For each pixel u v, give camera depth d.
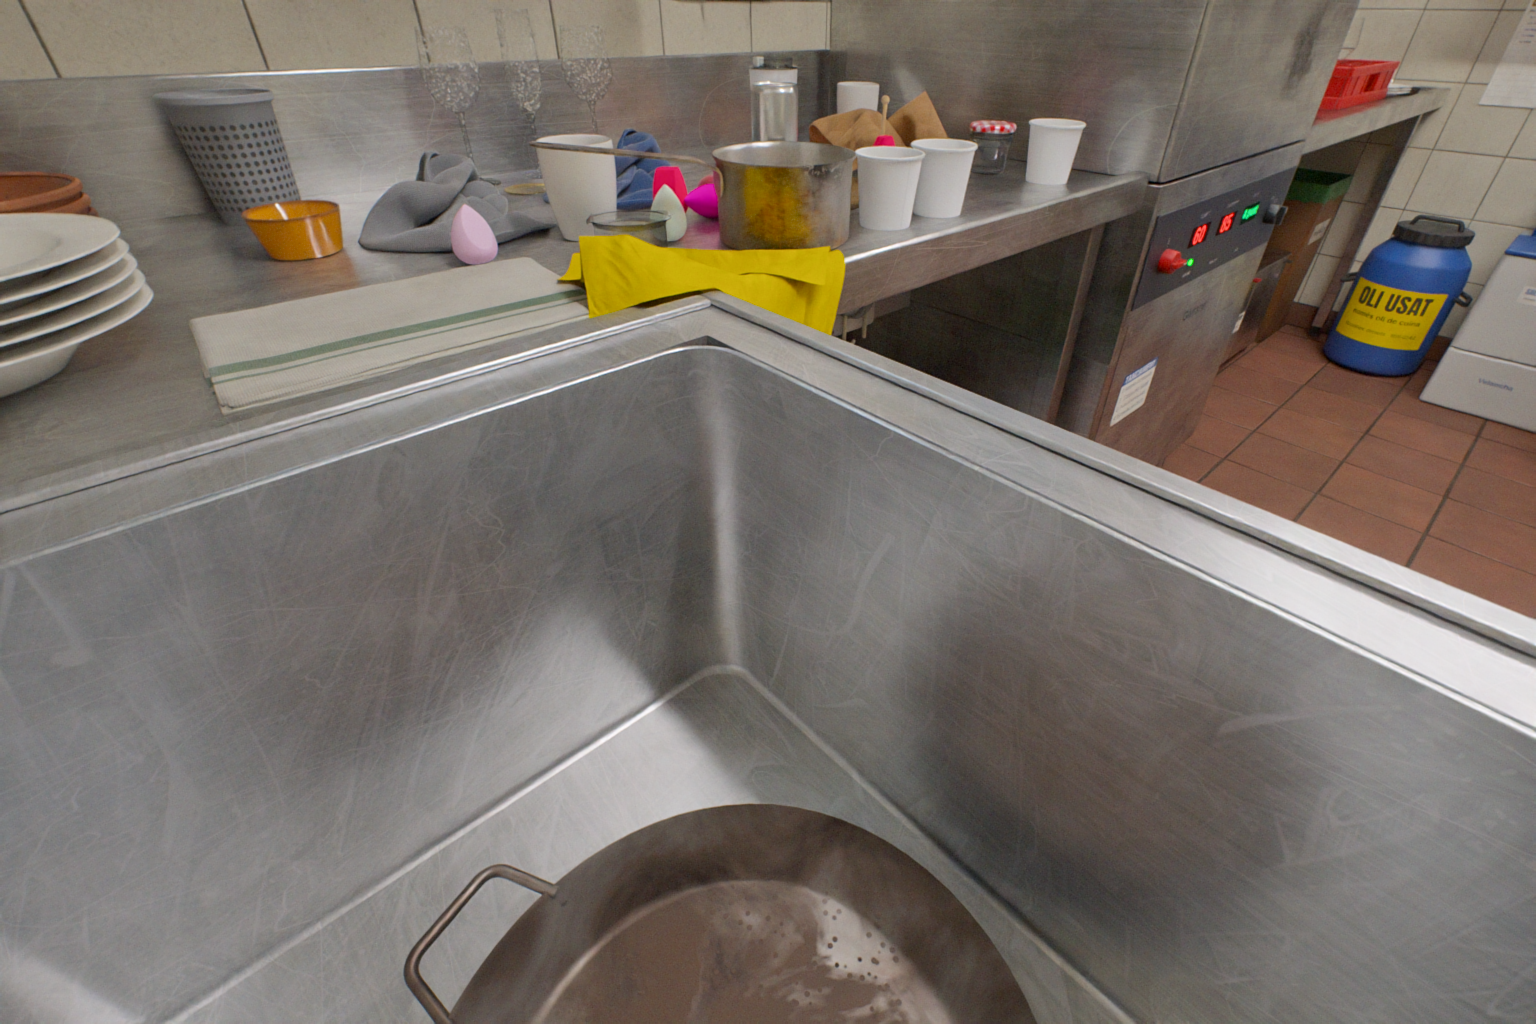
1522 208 2.385
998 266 1.358
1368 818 0.291
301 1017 0.448
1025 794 0.445
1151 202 1.115
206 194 0.888
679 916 0.497
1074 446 0.383
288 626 0.398
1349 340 2.589
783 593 0.574
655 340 0.514
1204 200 1.233
